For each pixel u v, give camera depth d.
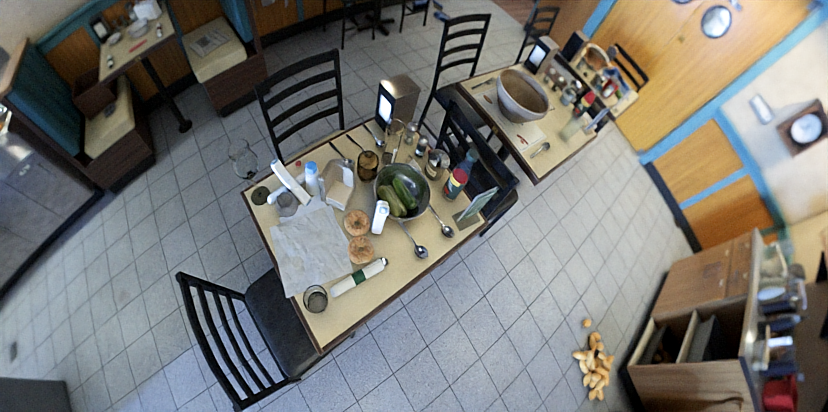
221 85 1.642
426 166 0.858
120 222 1.626
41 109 0.917
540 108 0.920
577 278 1.608
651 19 1.285
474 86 1.033
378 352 1.450
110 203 1.671
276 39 2.150
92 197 1.618
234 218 1.645
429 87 2.038
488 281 1.579
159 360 1.386
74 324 1.407
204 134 1.842
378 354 1.448
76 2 0.939
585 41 1.048
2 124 0.865
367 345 1.459
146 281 1.514
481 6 2.617
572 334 1.496
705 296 1.021
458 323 1.504
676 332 1.245
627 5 1.407
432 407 1.375
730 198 1.232
